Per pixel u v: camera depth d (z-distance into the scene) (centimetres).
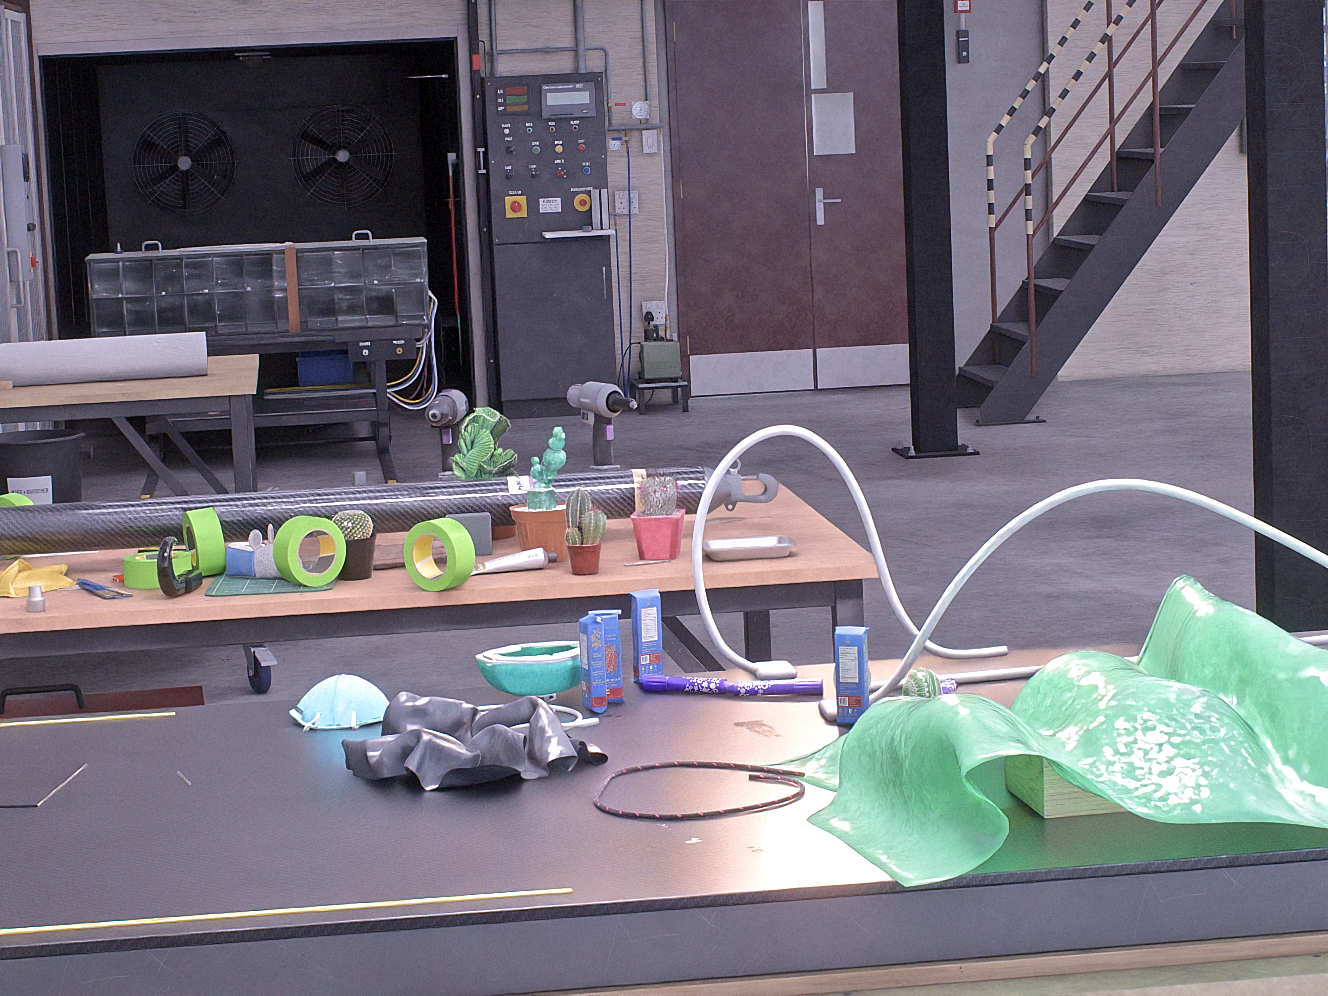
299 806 326.9
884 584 387.4
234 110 2111.0
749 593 533.4
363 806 325.6
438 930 282.3
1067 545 1131.6
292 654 982.5
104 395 904.1
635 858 298.9
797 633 979.6
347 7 1636.1
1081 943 289.8
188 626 522.6
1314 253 881.1
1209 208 1705.3
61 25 1619.8
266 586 535.1
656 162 1665.9
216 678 947.8
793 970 286.8
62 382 940.8
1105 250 1512.1
